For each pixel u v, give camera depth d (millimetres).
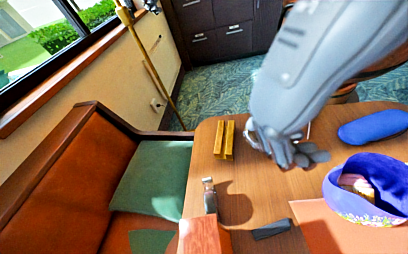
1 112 552
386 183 252
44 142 566
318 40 57
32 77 644
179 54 2153
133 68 1153
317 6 58
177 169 638
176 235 582
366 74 385
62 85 642
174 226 605
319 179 332
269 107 84
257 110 96
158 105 1365
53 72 720
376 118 350
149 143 786
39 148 549
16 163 513
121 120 773
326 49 57
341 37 53
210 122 522
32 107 542
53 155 508
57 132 589
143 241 594
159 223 628
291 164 110
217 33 1894
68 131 575
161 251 559
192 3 1643
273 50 82
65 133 571
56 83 621
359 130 342
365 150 347
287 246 276
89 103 676
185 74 2280
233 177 381
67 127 595
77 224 531
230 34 1890
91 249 569
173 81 1679
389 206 248
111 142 715
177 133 818
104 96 878
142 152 738
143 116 1231
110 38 919
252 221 313
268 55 88
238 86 1781
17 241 406
